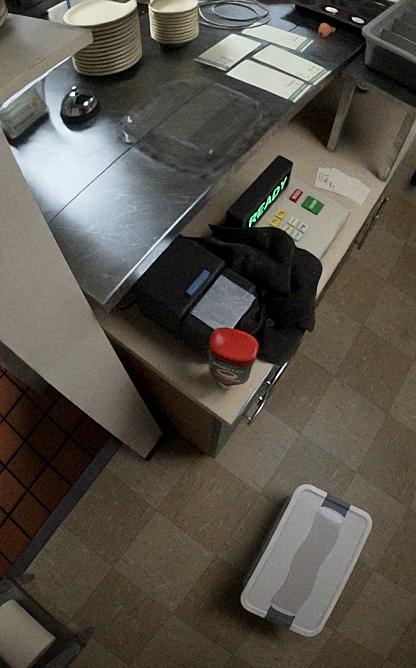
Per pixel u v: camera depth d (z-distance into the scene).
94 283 0.573
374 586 1.413
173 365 0.836
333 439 1.666
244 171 1.048
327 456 1.638
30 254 0.401
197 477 1.606
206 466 1.624
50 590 1.398
